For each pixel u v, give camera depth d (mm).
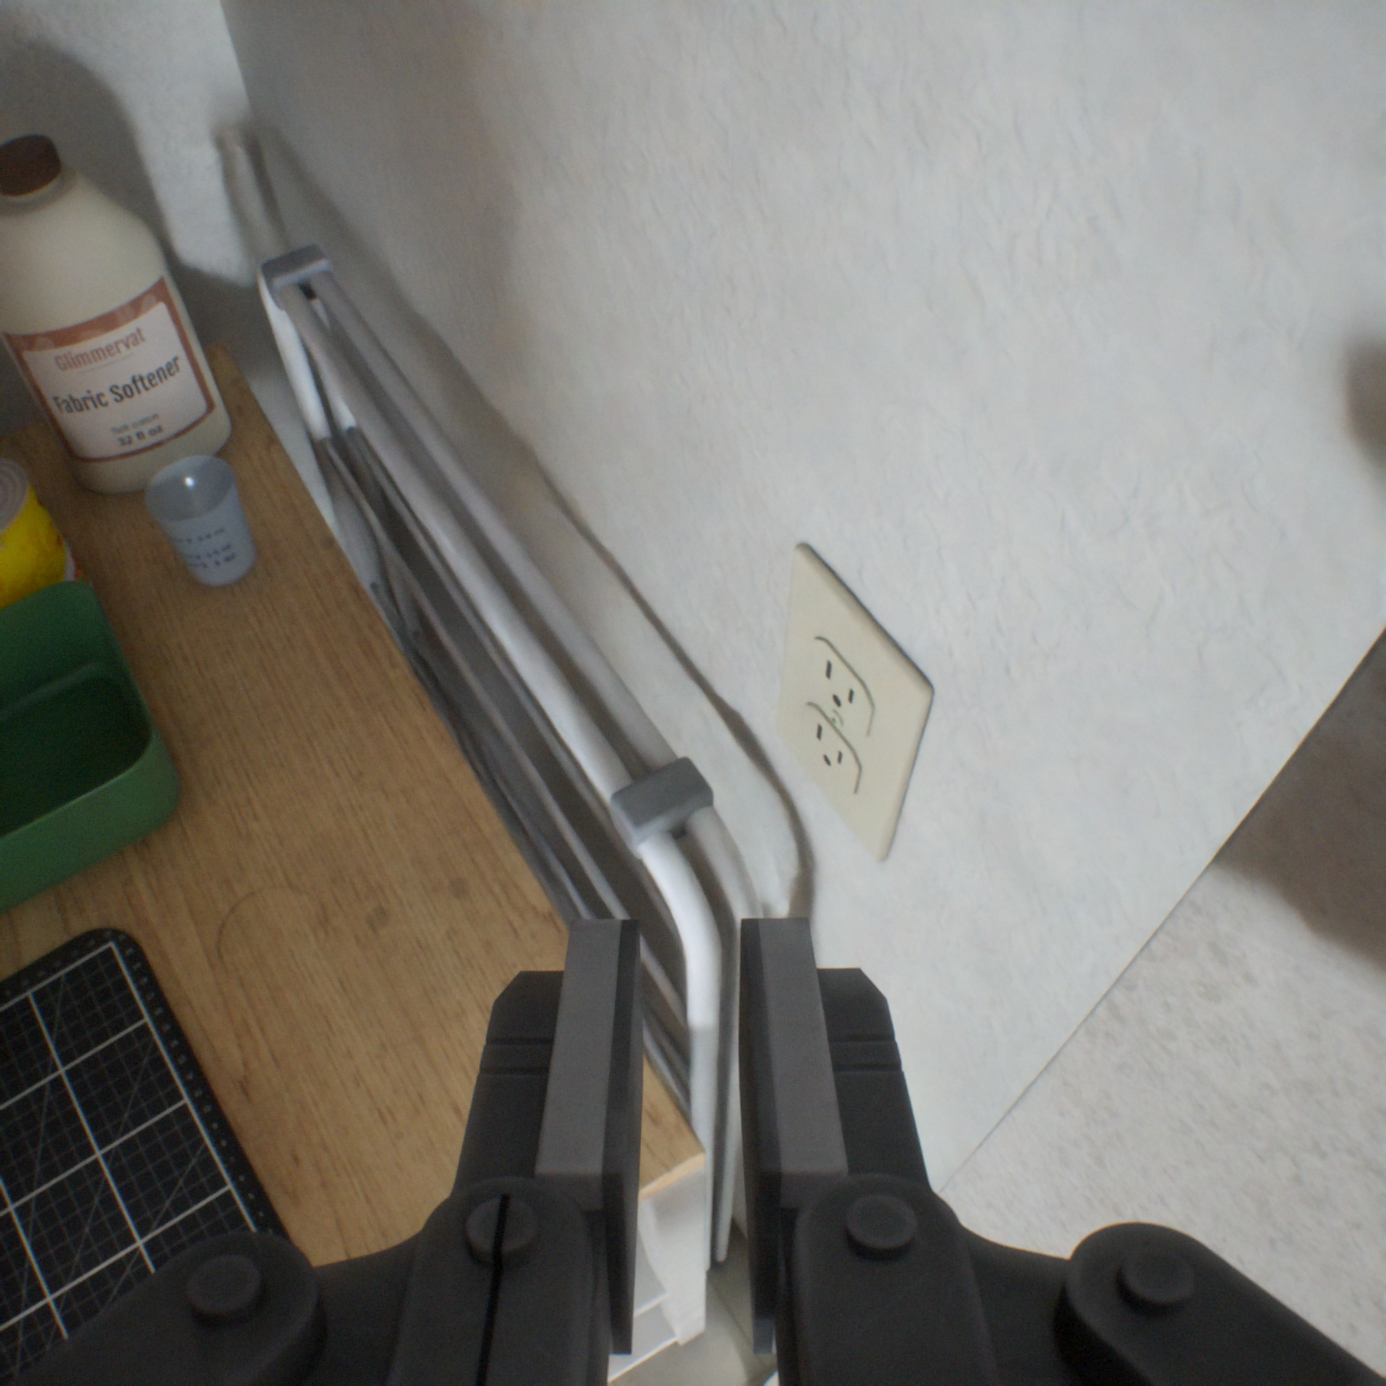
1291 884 118
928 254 263
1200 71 176
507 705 1069
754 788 555
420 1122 557
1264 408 200
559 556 671
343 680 696
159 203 896
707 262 357
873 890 480
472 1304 76
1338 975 117
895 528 334
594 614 662
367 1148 549
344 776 661
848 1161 94
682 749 632
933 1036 496
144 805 612
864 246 283
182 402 749
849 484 345
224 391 837
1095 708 289
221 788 657
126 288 668
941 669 348
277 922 613
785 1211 90
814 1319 75
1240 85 171
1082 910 339
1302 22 156
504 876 627
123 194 874
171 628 719
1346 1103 124
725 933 738
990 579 304
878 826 430
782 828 546
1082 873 329
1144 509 240
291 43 675
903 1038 531
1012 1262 84
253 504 774
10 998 584
